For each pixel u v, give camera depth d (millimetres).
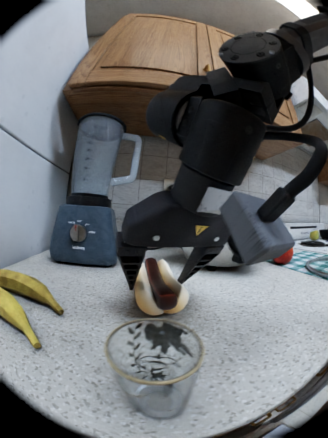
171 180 647
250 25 456
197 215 127
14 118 147
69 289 178
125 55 306
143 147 625
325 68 520
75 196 309
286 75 72
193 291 237
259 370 65
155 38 335
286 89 86
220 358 89
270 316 144
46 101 239
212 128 89
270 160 824
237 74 87
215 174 99
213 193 100
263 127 87
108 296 190
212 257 192
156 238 125
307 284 210
